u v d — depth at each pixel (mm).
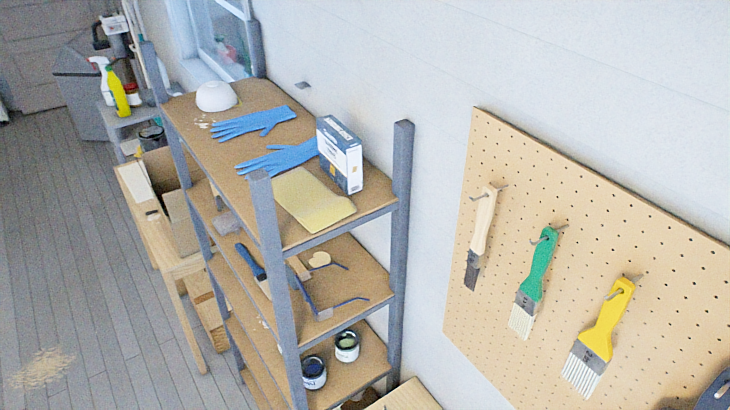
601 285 699
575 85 648
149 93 2757
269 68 1562
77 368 2429
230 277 1774
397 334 1395
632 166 618
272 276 974
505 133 754
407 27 902
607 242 664
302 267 1347
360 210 1051
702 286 571
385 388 1711
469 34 778
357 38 1062
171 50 2719
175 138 1521
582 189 668
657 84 558
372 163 1203
